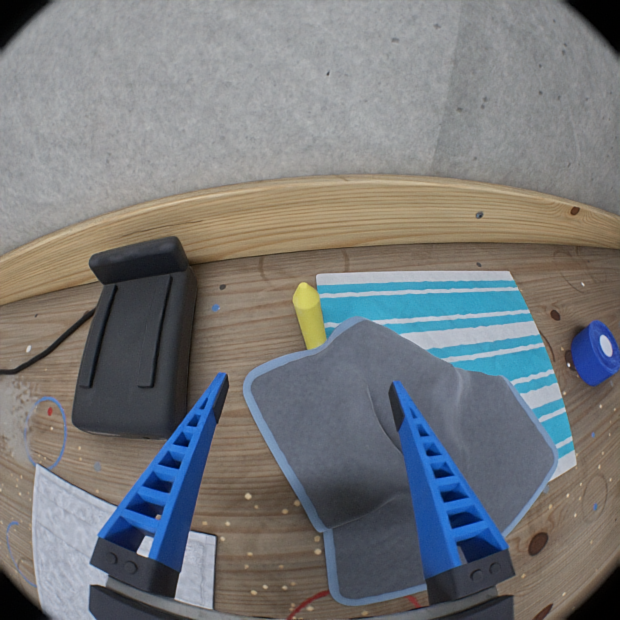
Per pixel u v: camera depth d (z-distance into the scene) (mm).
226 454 196
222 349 249
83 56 103
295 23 132
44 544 108
